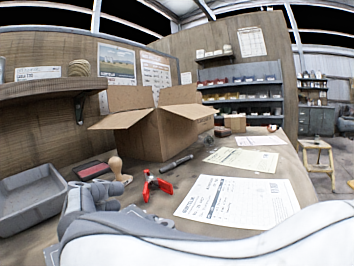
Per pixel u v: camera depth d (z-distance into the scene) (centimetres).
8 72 22.6
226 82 203.0
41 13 120.2
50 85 29.1
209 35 208.8
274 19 143.7
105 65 58.1
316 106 276.0
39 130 36.4
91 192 8.2
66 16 167.9
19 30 20.7
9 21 69.9
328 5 163.0
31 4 90.0
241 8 362.7
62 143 44.5
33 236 12.0
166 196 26.7
